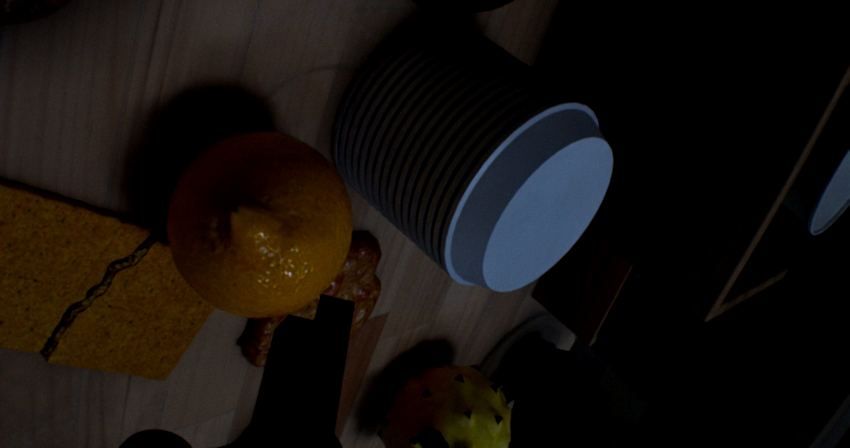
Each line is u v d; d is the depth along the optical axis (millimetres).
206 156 277
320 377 157
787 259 1766
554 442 159
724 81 351
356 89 338
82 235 286
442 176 315
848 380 1444
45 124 257
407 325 484
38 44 239
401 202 332
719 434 1941
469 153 310
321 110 337
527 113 312
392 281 446
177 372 372
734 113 351
